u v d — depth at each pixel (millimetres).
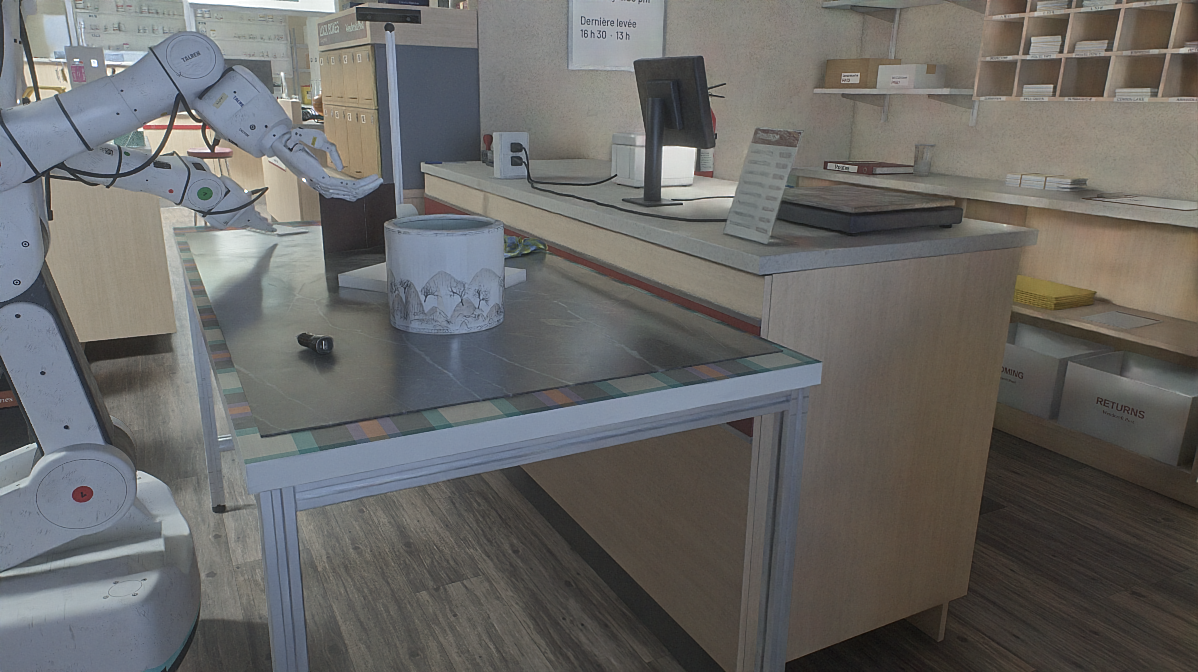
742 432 1459
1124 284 2903
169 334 4046
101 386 3343
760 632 1310
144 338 3976
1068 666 1806
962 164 3425
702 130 1841
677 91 1866
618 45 3237
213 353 1164
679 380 1088
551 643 1835
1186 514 2480
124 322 3625
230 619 1905
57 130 1177
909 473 1671
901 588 1755
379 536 2259
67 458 1391
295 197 5885
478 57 3010
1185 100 2445
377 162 2941
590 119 3274
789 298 1400
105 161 1569
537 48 3099
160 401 3195
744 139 3649
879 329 1524
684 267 1568
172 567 1440
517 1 3020
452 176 2656
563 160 3158
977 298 1632
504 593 2013
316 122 5883
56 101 1183
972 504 1799
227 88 1250
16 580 1387
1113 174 2908
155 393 3276
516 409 979
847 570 1656
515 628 1884
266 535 865
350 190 1288
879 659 1808
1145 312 2836
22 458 1507
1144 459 2578
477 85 3032
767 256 1355
